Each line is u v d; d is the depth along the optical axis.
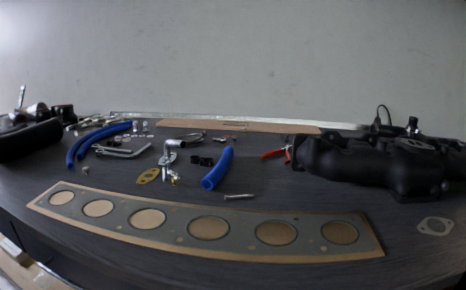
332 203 0.370
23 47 1.127
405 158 0.350
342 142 0.459
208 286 0.218
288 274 0.232
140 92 1.041
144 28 0.955
